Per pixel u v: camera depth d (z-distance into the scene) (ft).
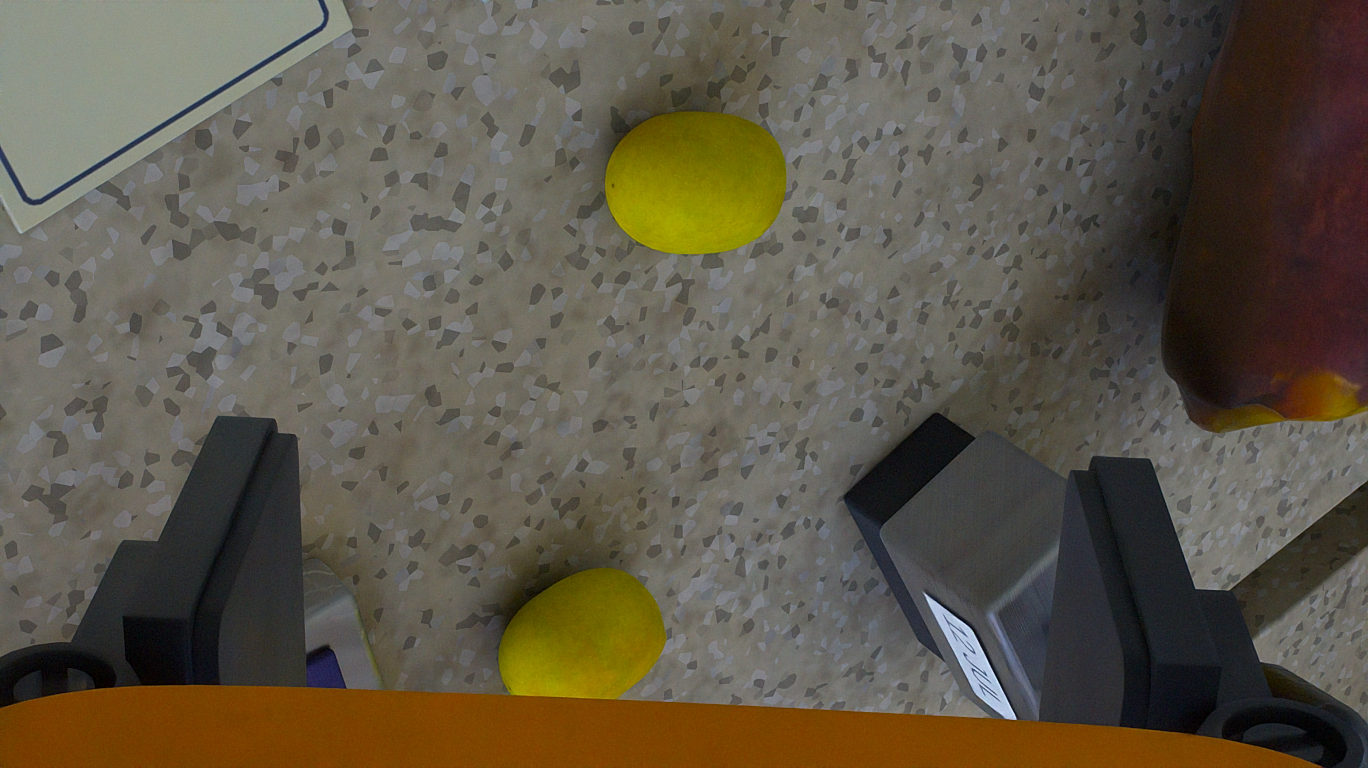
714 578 1.251
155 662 0.608
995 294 1.280
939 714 1.424
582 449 1.153
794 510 1.264
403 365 1.065
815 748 0.487
